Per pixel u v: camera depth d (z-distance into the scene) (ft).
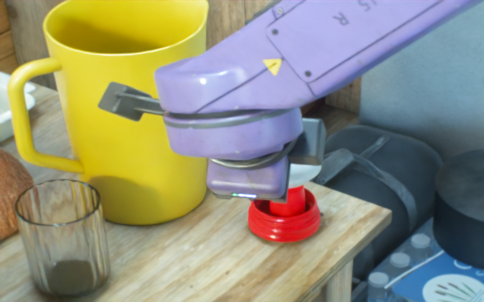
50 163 3.021
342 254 3.059
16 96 2.825
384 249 6.247
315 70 1.884
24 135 2.913
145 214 3.147
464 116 6.423
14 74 2.804
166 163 3.029
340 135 6.762
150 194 3.092
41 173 3.426
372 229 3.155
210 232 3.156
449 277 5.647
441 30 6.147
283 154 2.291
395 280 5.636
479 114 6.349
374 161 6.438
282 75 1.929
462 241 5.621
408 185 6.356
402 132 6.785
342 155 6.160
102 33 3.134
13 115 2.870
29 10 4.840
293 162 2.472
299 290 2.936
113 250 3.096
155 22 3.123
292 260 3.042
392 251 6.362
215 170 2.379
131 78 2.788
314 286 2.968
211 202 3.278
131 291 2.947
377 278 5.659
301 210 3.080
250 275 2.992
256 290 2.940
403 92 6.585
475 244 5.574
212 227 3.175
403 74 6.500
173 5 3.062
